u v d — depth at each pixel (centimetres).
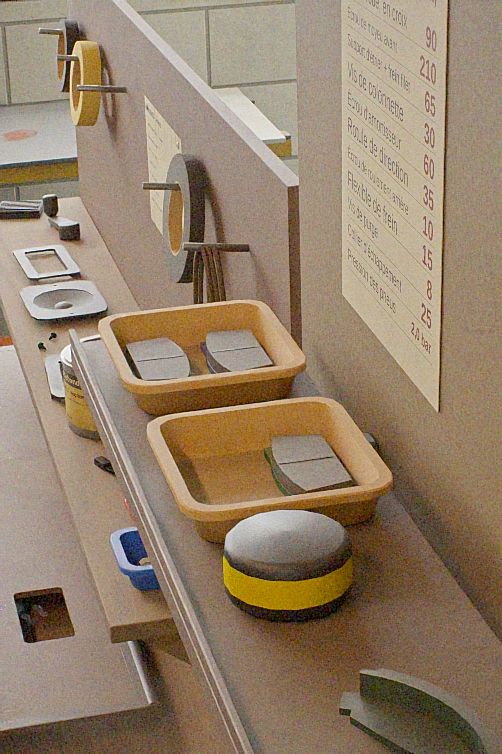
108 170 238.2
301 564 96.1
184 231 172.5
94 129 246.7
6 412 243.1
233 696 90.9
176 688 185.4
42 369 207.1
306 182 134.8
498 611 103.2
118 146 226.7
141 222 215.8
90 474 180.5
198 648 94.1
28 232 255.7
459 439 106.4
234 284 165.8
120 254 236.8
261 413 117.8
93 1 232.6
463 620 97.2
